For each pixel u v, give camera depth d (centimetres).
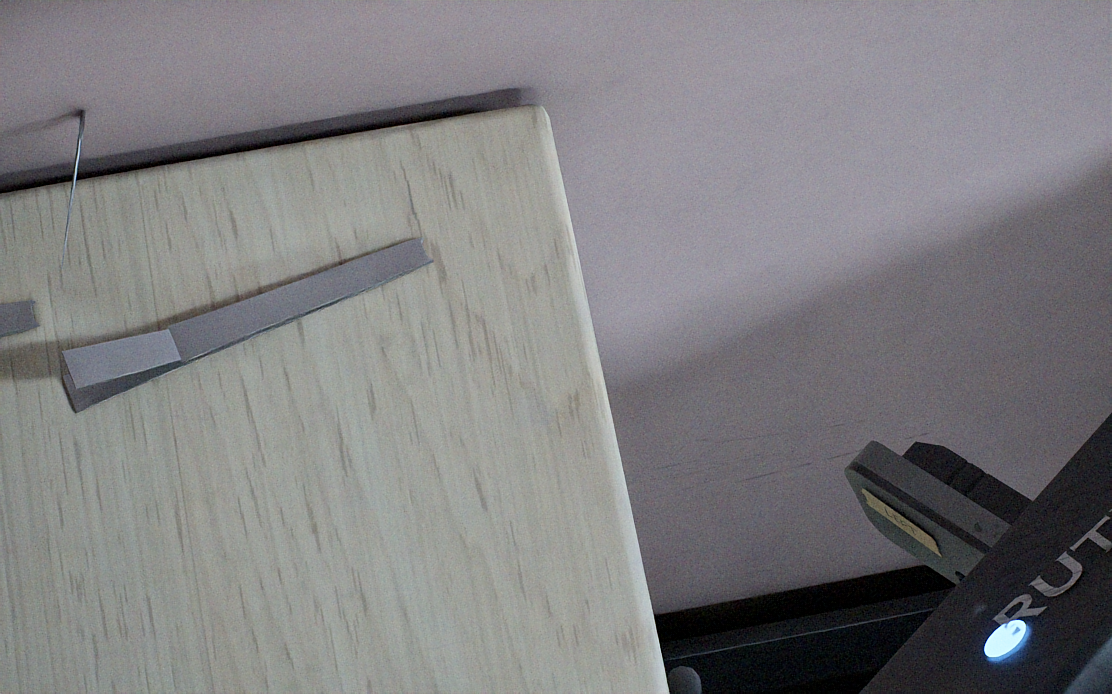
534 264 59.9
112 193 60.1
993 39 64.5
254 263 59.6
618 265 74.3
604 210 70.2
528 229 60.2
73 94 57.4
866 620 116.0
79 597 56.7
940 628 29.0
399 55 59.0
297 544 57.3
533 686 56.5
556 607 57.1
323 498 57.7
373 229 60.0
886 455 42.5
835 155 69.7
